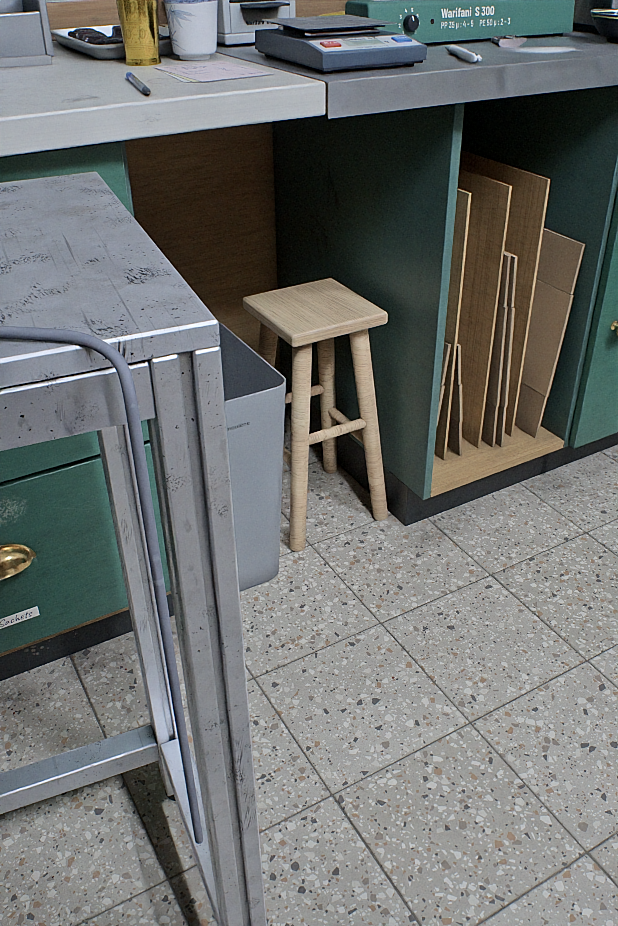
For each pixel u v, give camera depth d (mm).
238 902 770
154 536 462
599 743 1238
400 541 1643
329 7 1622
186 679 622
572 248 1546
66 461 1127
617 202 1447
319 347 1624
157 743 1080
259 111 986
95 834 1119
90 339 417
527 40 1362
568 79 1197
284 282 1846
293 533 1597
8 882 1061
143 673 1017
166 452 477
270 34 1151
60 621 1258
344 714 1288
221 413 479
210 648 577
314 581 1547
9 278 502
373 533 1665
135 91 966
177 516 504
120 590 1289
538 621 1455
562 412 1712
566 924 1012
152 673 1006
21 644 1241
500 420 1679
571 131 1476
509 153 1629
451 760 1216
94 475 1161
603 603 1491
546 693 1320
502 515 1711
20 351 417
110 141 916
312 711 1294
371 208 1455
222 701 621
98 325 443
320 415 1881
